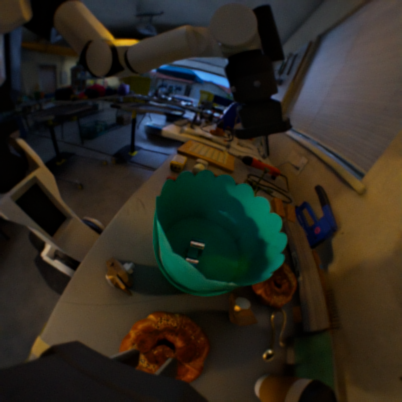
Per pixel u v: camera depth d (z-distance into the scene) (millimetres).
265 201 222
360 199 260
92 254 183
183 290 182
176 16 1147
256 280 135
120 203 1135
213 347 137
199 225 295
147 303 164
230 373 107
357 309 153
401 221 120
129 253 210
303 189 576
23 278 392
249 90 164
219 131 863
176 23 1404
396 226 131
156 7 872
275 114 196
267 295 190
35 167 195
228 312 183
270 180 614
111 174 1358
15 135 359
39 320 308
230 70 152
